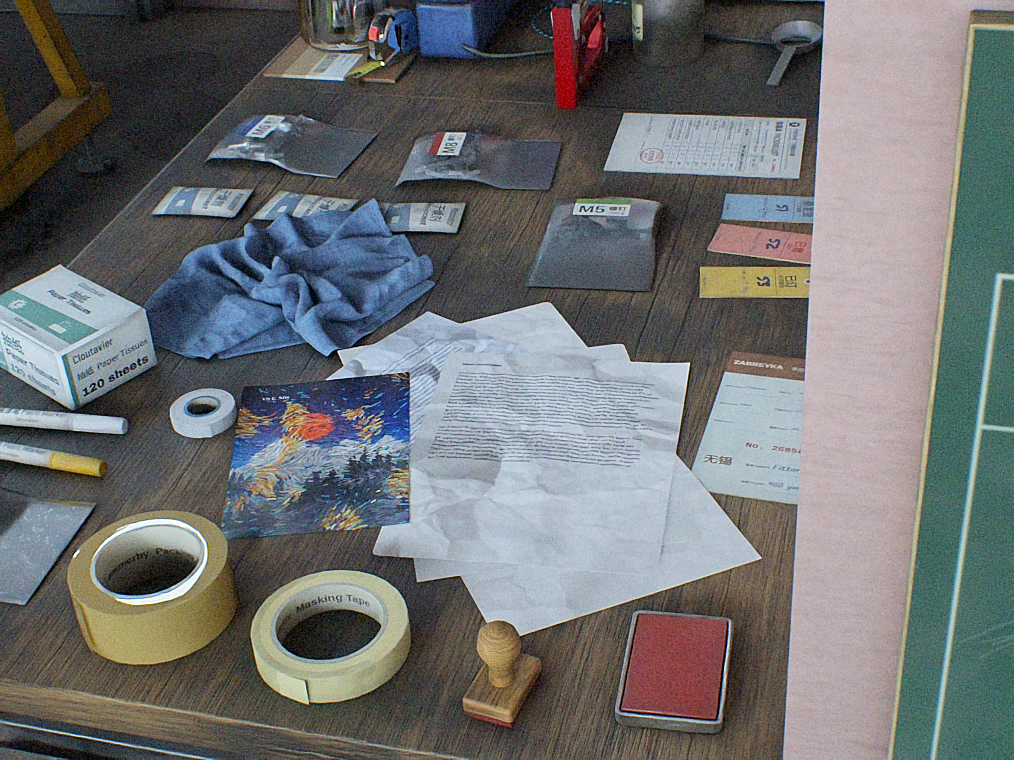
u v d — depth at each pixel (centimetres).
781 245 150.0
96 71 426.6
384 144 175.3
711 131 172.4
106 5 463.8
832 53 55.0
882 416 63.1
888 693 71.6
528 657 103.0
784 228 153.1
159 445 128.8
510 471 122.2
